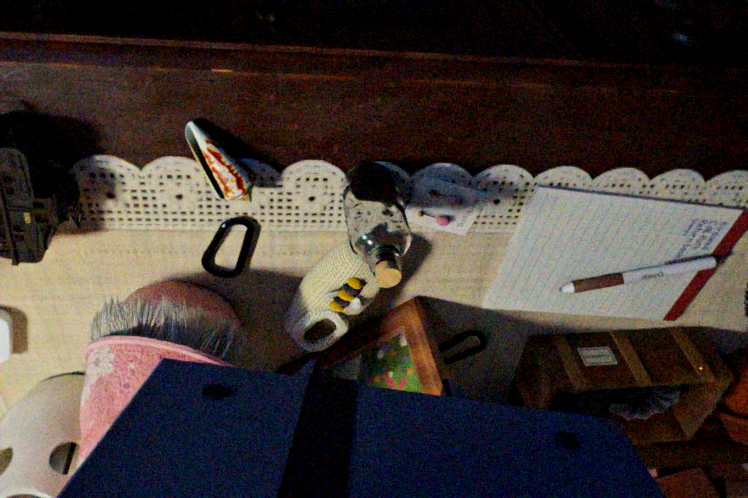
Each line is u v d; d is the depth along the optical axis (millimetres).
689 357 548
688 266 506
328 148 414
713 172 463
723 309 569
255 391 167
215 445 143
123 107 380
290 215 448
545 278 510
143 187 418
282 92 384
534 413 174
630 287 528
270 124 398
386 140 415
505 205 461
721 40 551
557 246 487
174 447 141
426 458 148
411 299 509
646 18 607
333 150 416
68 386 512
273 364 555
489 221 470
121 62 364
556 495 141
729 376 536
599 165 447
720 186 472
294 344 540
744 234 508
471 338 559
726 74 420
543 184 452
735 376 607
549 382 523
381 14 556
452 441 156
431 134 416
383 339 513
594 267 507
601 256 500
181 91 377
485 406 174
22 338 500
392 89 391
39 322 491
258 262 473
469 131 417
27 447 457
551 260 497
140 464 134
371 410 165
